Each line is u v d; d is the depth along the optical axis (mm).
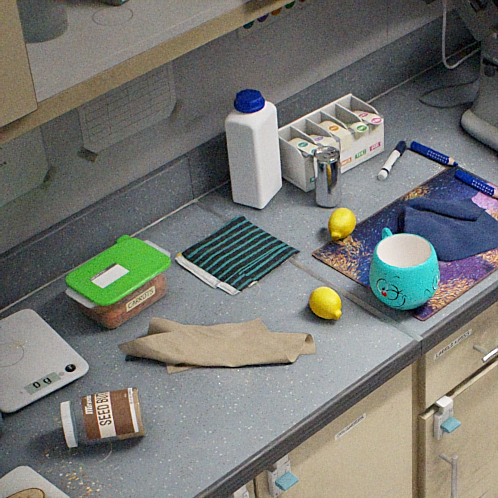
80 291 2406
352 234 2639
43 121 1978
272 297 2508
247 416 2285
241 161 2640
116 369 2370
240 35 2641
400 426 2564
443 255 2569
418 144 2838
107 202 2557
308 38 2790
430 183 2760
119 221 2602
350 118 2796
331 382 2343
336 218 2597
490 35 2753
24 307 2493
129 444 2239
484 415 2793
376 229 2650
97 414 2184
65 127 2430
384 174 2765
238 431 2259
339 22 2837
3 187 2386
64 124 2425
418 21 3027
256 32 2672
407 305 2431
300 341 2395
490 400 2782
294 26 2743
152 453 2224
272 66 2751
